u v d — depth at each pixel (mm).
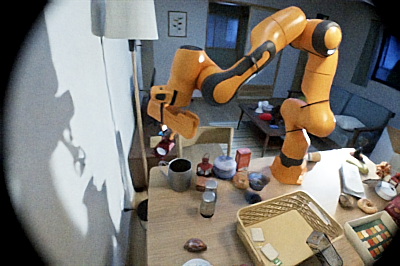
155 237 600
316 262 551
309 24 549
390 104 2987
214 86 487
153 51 3345
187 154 2226
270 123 2148
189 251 570
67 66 527
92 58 742
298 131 815
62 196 471
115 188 1031
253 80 4128
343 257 561
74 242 499
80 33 609
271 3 3358
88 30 682
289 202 714
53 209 418
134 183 1533
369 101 2299
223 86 491
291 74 4247
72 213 516
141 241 1256
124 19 729
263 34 514
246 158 901
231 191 816
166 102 625
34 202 344
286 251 584
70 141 545
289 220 696
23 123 329
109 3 712
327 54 562
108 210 869
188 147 2360
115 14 720
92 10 706
